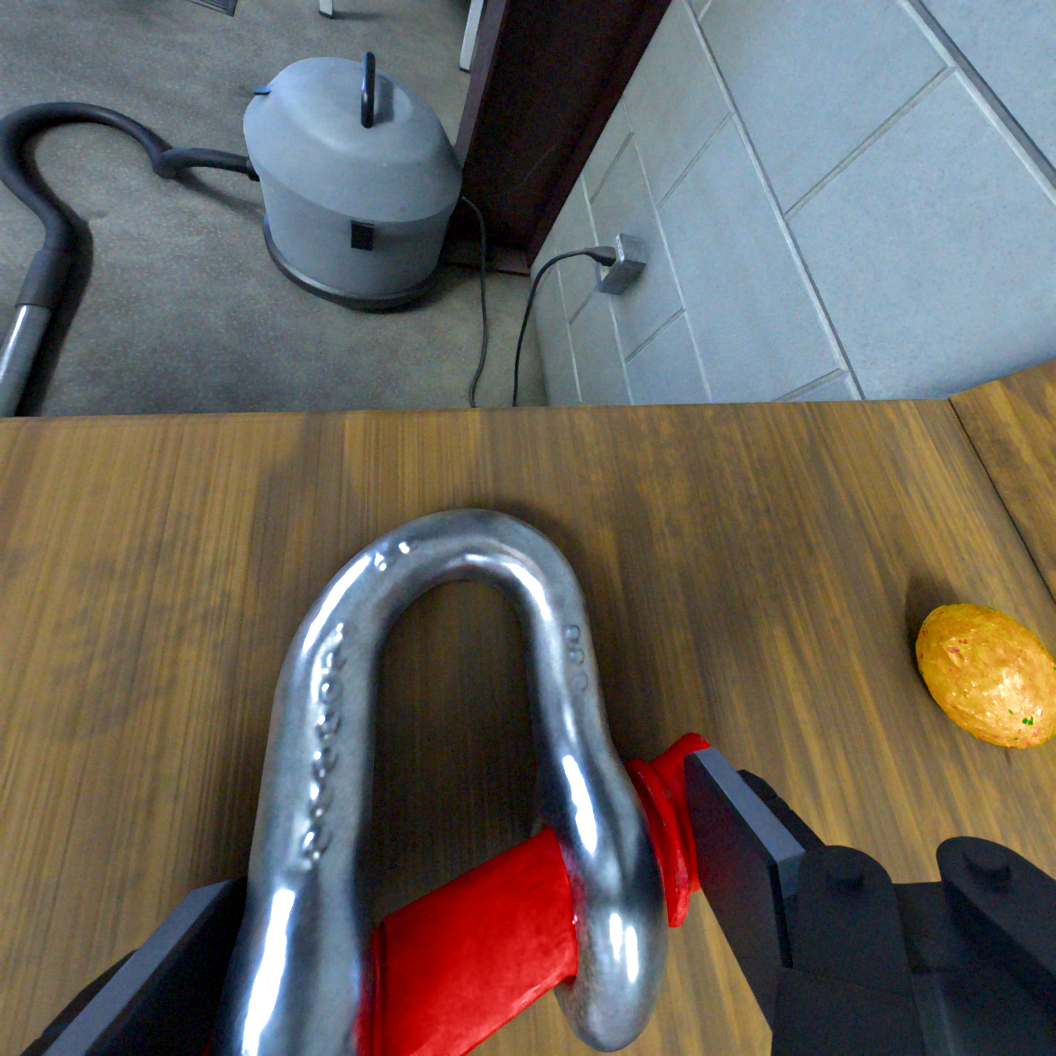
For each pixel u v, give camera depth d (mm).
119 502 88
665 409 177
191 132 982
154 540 89
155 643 83
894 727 167
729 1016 103
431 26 1585
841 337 452
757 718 140
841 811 141
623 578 137
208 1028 63
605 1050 70
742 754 132
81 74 916
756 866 65
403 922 70
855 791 147
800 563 179
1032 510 289
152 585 86
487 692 106
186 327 822
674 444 172
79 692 76
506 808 99
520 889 75
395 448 119
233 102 1064
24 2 920
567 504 138
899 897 60
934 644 175
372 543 97
